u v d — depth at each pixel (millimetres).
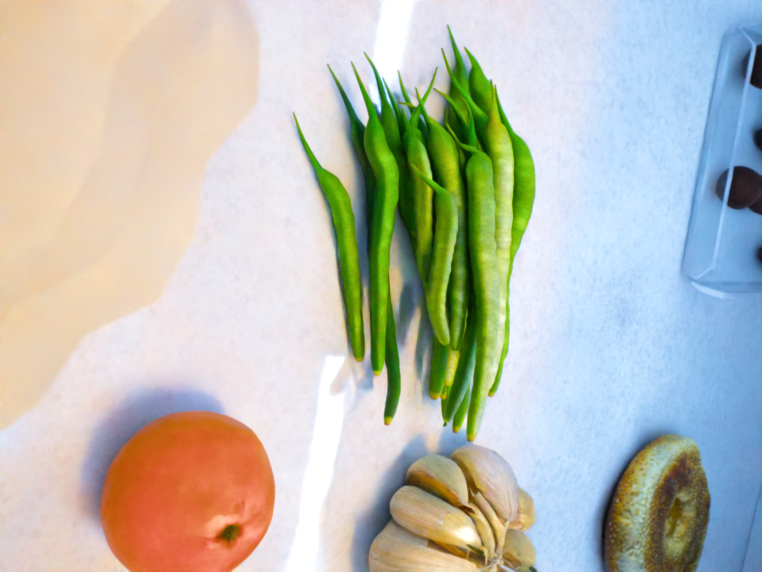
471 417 316
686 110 469
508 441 424
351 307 334
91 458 282
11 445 264
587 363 455
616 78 423
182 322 294
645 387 498
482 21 357
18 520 270
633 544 472
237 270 304
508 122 349
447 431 393
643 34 431
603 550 504
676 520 515
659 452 489
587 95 411
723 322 544
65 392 272
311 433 341
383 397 363
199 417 277
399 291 357
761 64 474
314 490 348
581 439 466
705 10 462
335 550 362
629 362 482
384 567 350
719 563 611
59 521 279
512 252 355
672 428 528
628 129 438
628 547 473
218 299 301
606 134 427
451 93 349
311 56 306
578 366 451
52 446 272
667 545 499
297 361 329
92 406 278
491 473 371
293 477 339
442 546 372
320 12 305
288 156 308
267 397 323
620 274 459
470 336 333
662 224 476
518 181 352
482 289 322
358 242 337
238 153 295
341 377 345
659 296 489
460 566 350
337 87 316
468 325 335
